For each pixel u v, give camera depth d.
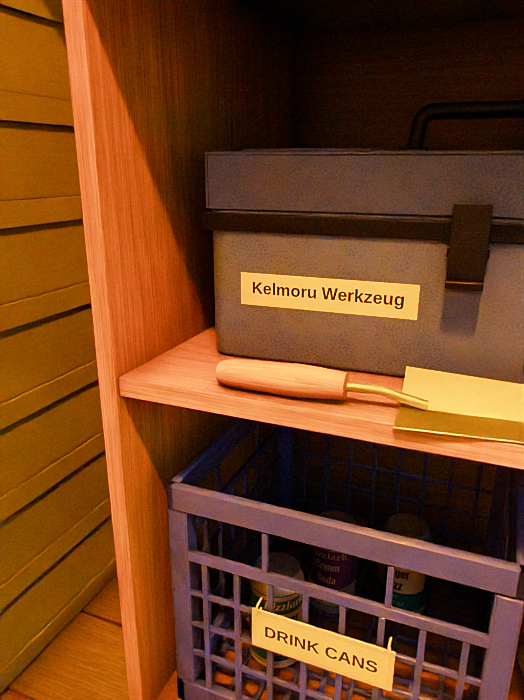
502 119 0.724
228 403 0.462
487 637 0.469
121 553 0.558
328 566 0.734
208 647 0.602
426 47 0.733
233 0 0.607
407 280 0.470
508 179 0.422
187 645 0.612
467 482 0.886
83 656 0.783
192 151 0.568
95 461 0.851
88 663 0.772
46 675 0.754
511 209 0.427
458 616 0.753
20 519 0.721
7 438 0.684
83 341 0.791
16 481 0.707
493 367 0.467
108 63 0.437
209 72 0.580
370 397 0.458
